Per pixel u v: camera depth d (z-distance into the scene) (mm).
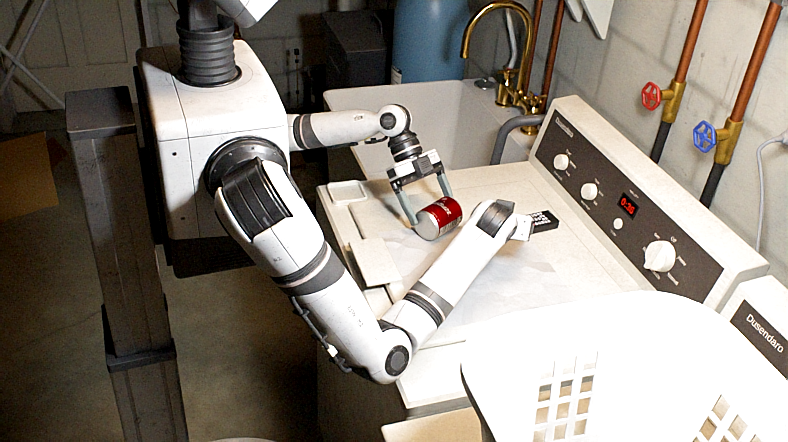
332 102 2303
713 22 1489
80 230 3047
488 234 1266
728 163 1459
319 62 3958
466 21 2402
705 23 1511
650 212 1466
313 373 2469
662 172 1519
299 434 2261
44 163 3058
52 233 3020
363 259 1454
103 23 3727
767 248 1428
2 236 2985
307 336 2611
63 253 2917
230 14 974
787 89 1333
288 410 2335
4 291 2717
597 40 1888
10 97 3749
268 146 1016
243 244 965
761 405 932
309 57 3925
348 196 1697
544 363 1294
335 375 1804
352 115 1556
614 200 1565
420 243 1535
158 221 1152
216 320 2652
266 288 2811
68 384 2373
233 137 1005
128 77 3904
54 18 3645
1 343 2503
